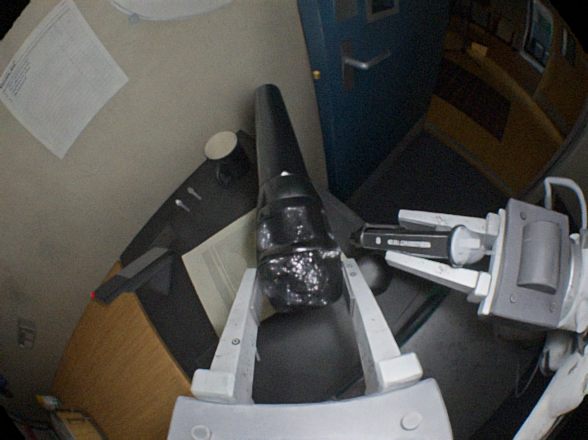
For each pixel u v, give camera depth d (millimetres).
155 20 267
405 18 488
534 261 84
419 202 1358
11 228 227
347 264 138
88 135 327
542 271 76
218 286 475
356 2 349
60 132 264
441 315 496
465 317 475
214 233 520
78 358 469
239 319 107
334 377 371
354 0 341
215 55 427
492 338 426
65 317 481
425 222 168
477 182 1310
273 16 432
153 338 458
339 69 497
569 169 535
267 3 390
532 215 102
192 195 571
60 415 239
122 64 289
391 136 1100
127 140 413
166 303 483
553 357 145
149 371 429
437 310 503
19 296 281
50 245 358
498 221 126
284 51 545
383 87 707
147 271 432
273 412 53
